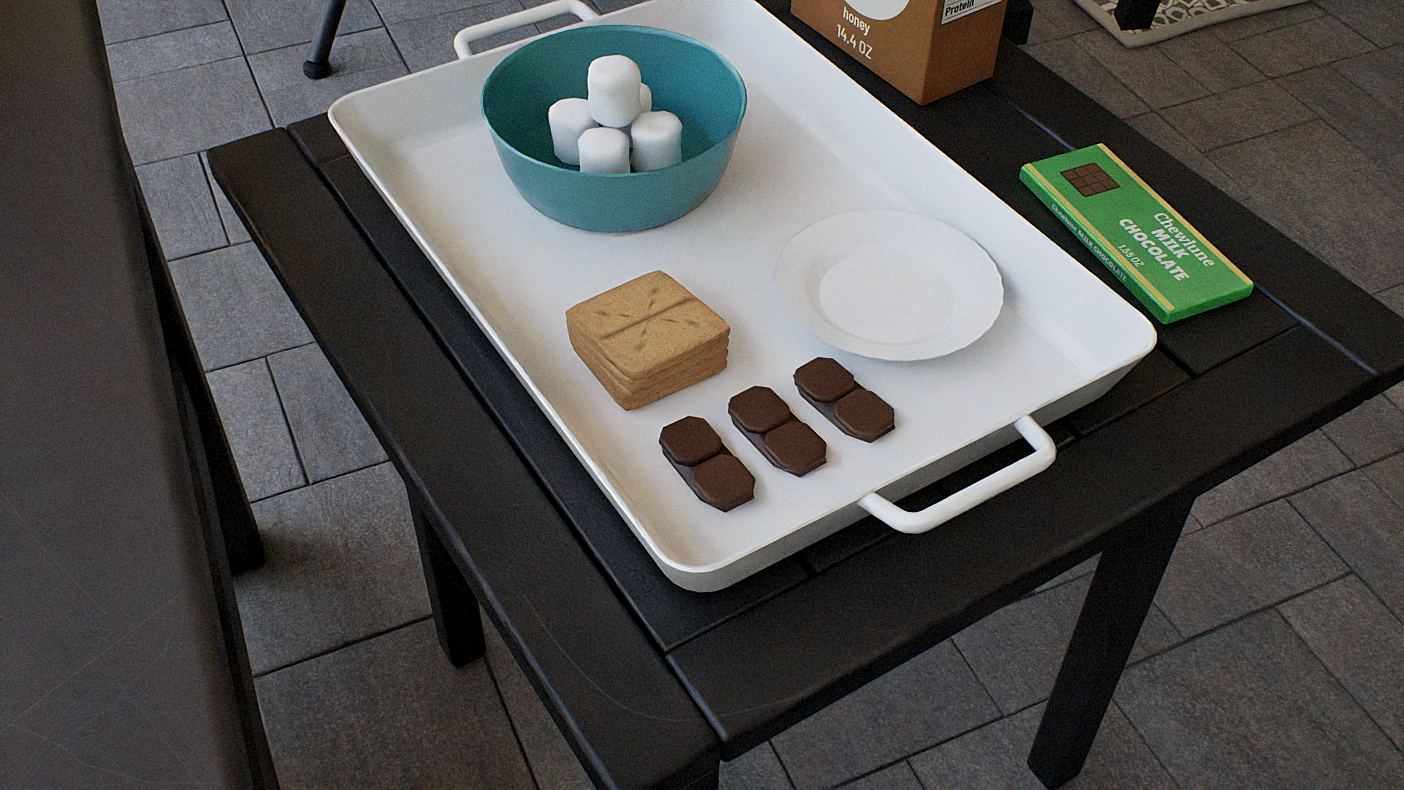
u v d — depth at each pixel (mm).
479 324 701
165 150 1660
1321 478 1327
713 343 685
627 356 669
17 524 517
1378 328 737
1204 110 1753
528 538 630
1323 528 1285
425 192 801
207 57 1801
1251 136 1716
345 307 735
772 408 674
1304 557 1261
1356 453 1350
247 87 1755
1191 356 720
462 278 749
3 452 541
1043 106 876
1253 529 1282
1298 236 1586
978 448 640
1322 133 1724
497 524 635
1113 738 1128
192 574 504
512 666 1166
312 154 829
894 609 606
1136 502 650
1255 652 1189
